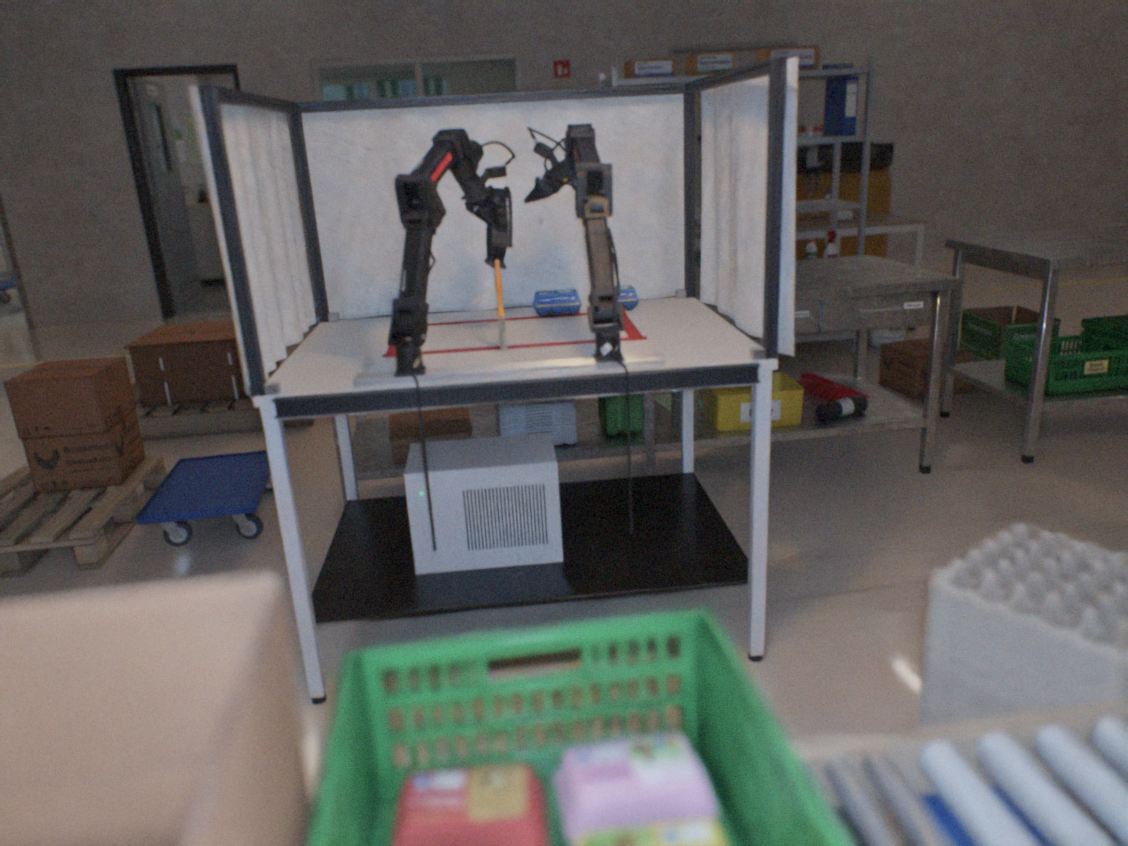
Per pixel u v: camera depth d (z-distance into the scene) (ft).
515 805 2.718
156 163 25.011
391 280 9.160
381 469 10.386
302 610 7.029
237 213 6.053
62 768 2.235
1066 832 2.876
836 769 3.190
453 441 8.295
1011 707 4.150
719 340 7.355
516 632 2.976
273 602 2.060
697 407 10.885
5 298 29.946
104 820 2.299
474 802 2.740
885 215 19.447
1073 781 3.147
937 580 4.332
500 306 7.334
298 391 6.488
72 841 2.306
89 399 10.752
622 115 8.795
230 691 2.237
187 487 10.920
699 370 6.534
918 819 2.936
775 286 6.486
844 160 22.596
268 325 7.108
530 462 7.651
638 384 6.541
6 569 9.823
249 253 6.838
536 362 6.689
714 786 3.067
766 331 6.592
